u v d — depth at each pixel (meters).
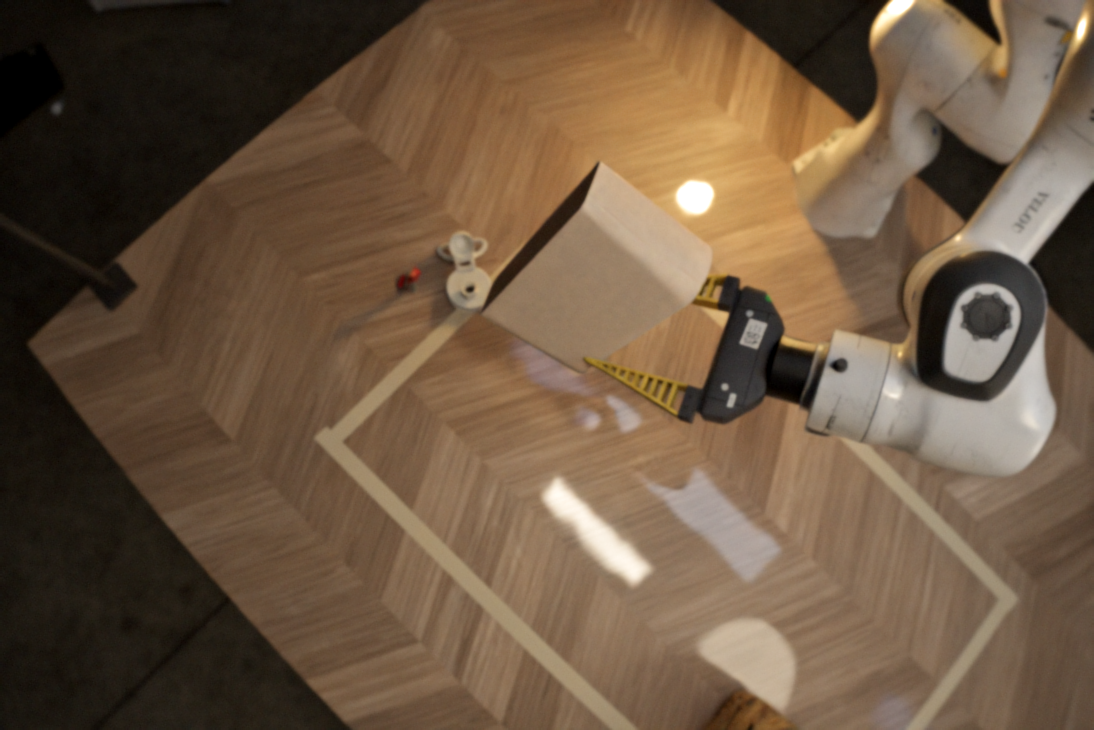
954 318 0.402
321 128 0.976
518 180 0.973
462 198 0.962
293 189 0.952
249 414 0.876
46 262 1.817
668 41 1.044
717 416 0.513
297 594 0.828
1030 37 0.535
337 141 0.973
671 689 0.826
